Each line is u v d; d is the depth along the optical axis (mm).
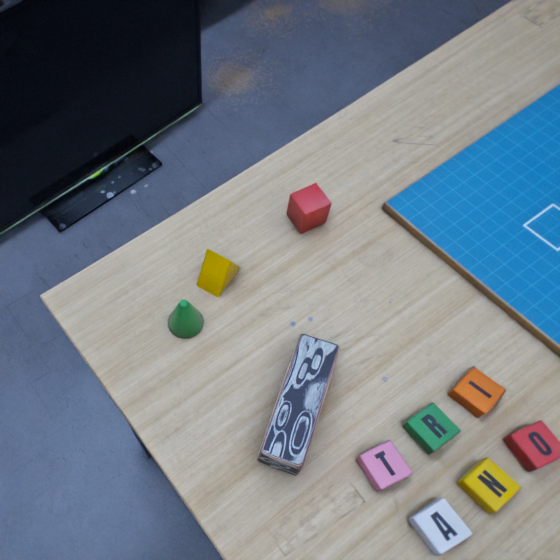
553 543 523
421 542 526
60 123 1511
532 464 538
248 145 1826
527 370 597
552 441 545
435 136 747
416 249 671
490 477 532
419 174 720
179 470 564
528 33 820
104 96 1549
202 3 2142
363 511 540
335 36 2029
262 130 1852
